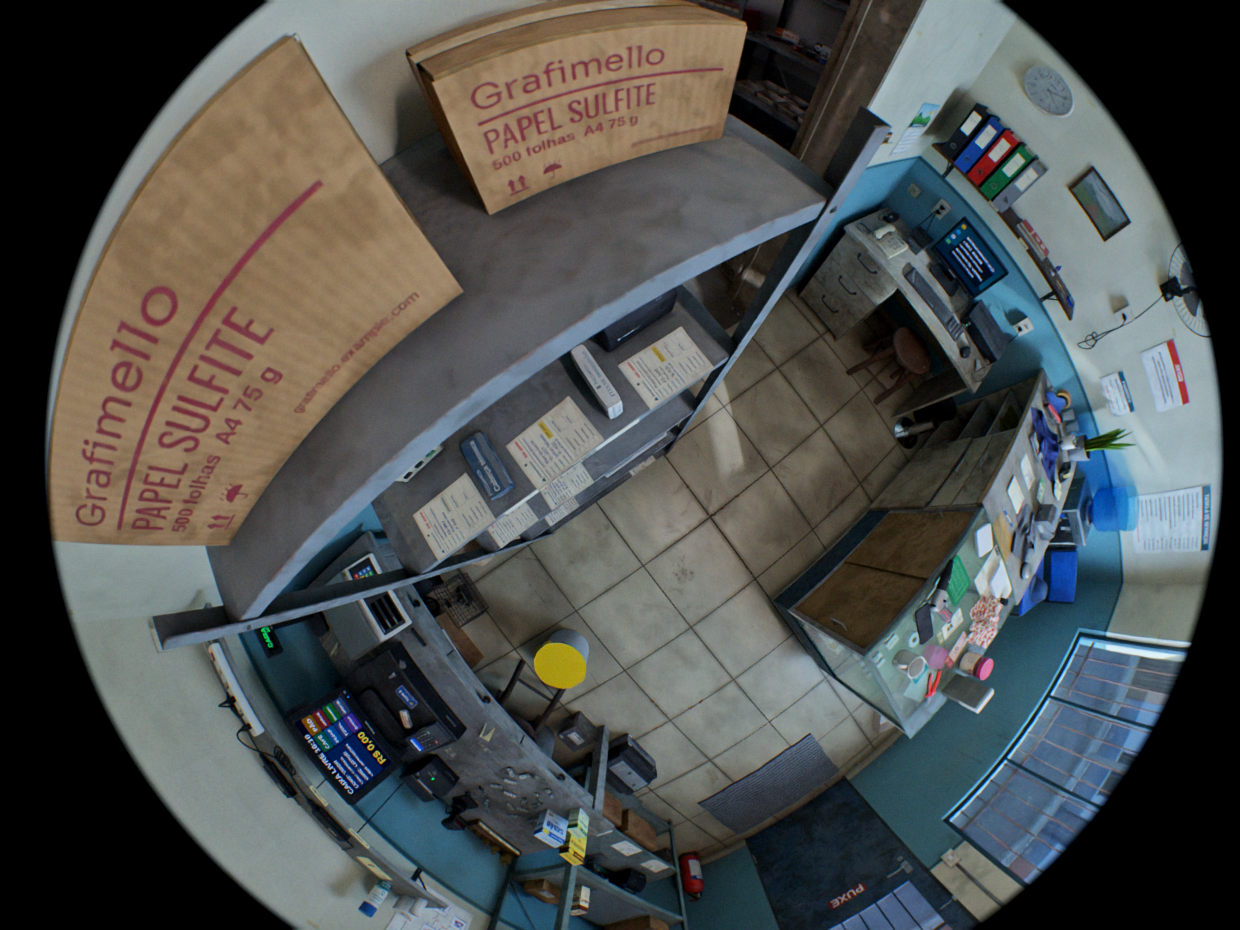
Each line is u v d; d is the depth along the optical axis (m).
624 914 0.678
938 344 1.699
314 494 0.204
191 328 0.075
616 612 1.798
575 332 0.234
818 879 0.834
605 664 1.749
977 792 0.702
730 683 1.733
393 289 0.180
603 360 0.643
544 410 0.627
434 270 0.193
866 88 0.521
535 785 0.924
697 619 1.795
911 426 1.884
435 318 0.226
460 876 0.590
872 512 1.738
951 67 0.358
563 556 1.842
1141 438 0.494
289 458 0.208
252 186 0.060
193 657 0.388
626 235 0.238
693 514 1.884
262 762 0.386
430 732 0.831
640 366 0.641
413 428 0.213
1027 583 0.898
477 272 0.232
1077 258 0.561
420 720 0.868
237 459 0.158
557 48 0.122
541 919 0.565
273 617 0.231
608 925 0.639
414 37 0.139
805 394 1.998
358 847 0.363
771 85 1.311
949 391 1.462
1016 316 1.110
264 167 0.058
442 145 0.264
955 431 1.881
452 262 0.234
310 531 0.200
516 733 1.063
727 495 1.902
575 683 1.498
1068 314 0.681
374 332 0.196
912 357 1.569
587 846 1.097
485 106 0.144
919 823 0.797
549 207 0.243
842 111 0.660
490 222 0.241
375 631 0.933
